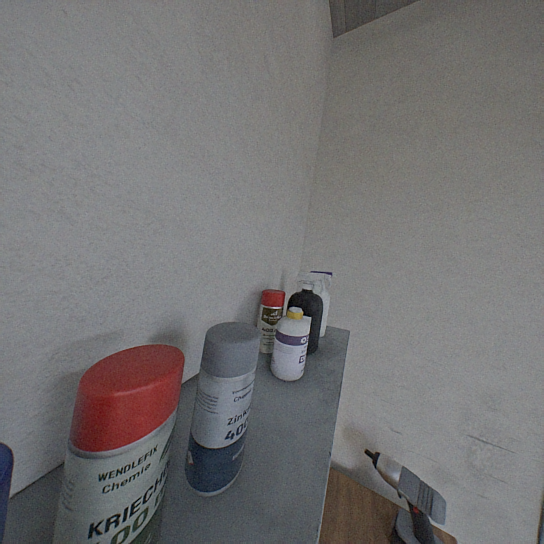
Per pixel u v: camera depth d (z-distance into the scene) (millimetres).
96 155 188
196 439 181
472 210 621
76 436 107
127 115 206
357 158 797
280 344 358
